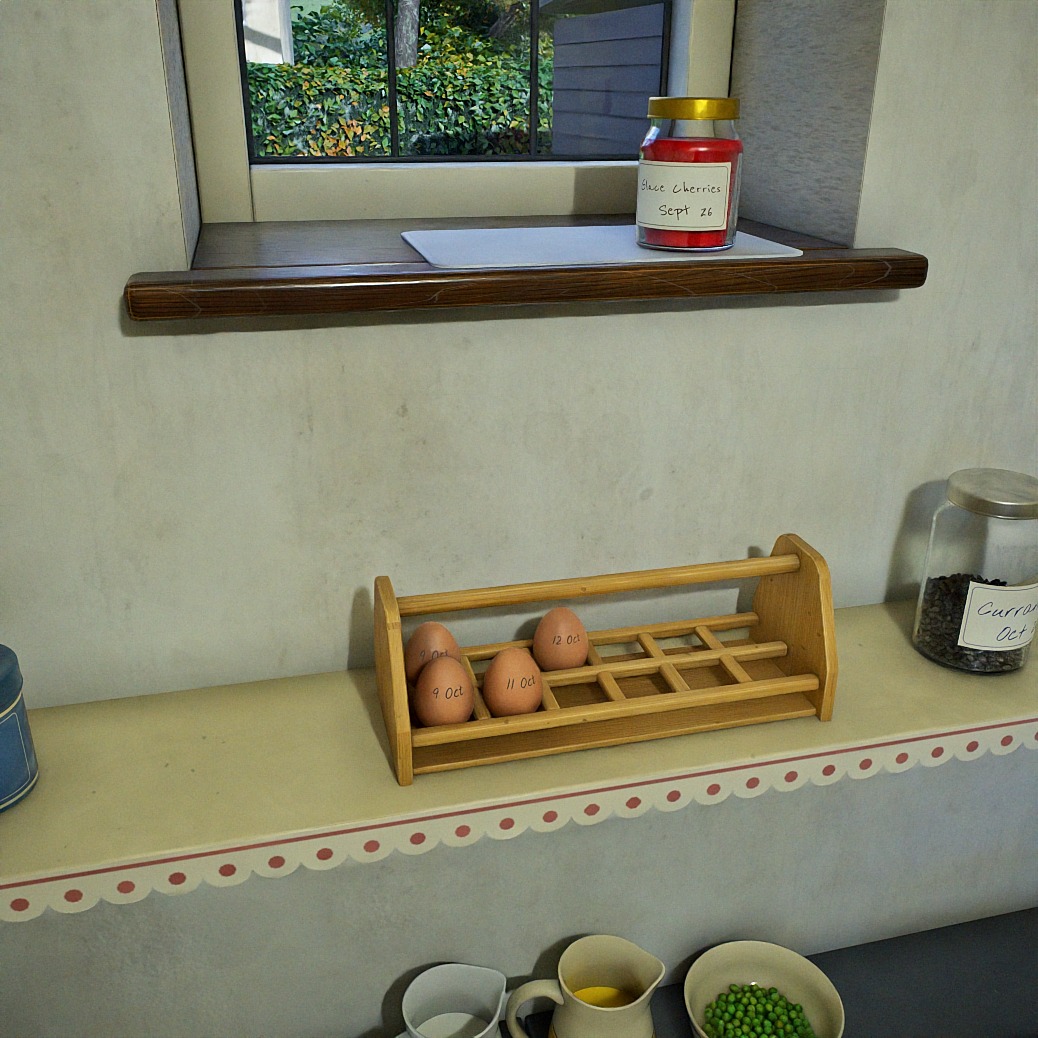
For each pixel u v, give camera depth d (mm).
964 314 849
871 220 795
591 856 977
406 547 803
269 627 799
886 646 873
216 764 715
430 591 823
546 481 811
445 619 836
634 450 821
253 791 688
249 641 800
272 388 728
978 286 843
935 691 809
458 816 679
